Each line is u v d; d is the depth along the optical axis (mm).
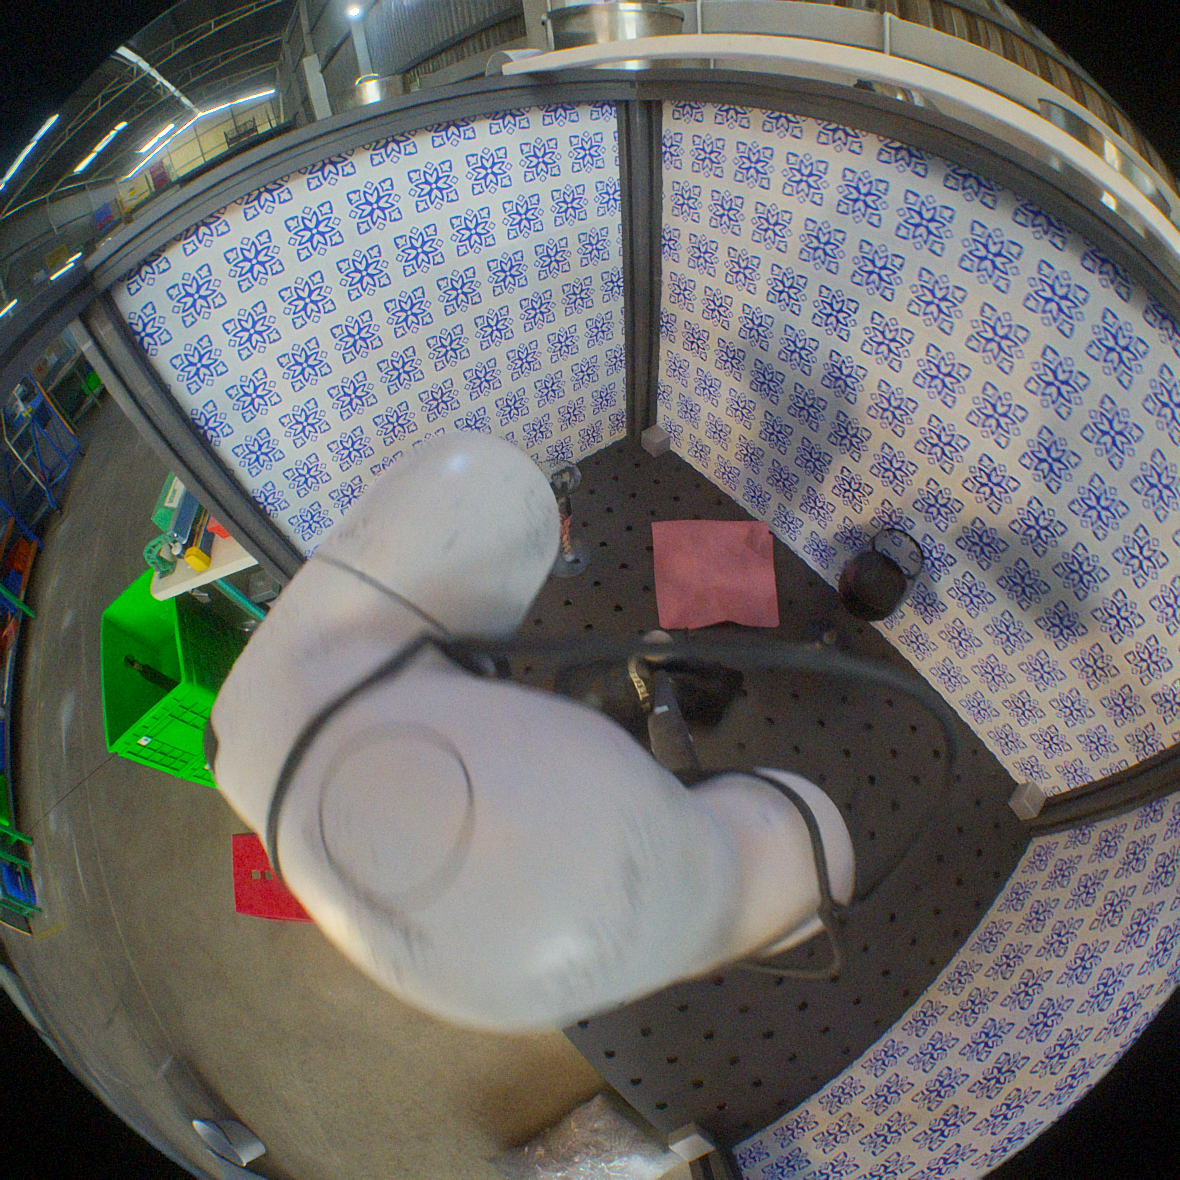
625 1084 319
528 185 399
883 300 335
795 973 181
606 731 89
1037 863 344
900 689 104
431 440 162
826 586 636
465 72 1960
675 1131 271
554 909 58
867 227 297
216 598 1187
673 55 178
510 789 69
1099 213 93
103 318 202
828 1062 300
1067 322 193
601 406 736
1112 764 282
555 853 63
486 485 150
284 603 125
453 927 56
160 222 191
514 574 155
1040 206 137
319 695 90
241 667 114
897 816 455
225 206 221
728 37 137
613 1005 377
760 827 147
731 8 696
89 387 3435
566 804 69
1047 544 307
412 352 478
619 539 704
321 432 473
